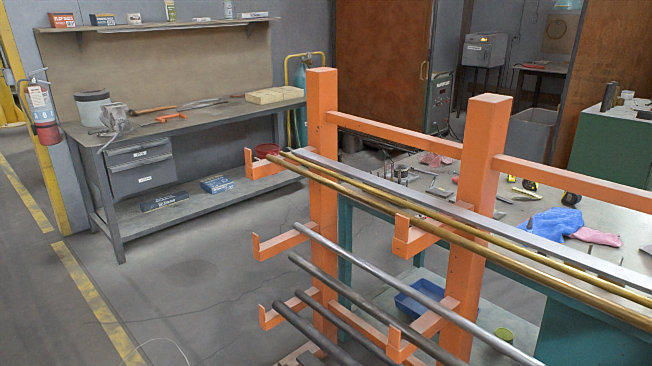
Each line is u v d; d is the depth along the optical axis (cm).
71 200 333.5
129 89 334.0
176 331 241.7
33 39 289.0
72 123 310.2
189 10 350.9
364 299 139.0
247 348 229.3
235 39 381.1
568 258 100.8
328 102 171.5
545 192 191.4
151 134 286.3
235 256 308.9
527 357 117.7
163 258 308.1
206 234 337.7
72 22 284.3
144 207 331.2
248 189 370.8
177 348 230.2
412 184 201.0
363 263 158.8
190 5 350.3
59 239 334.5
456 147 131.3
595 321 133.4
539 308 255.5
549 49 557.2
